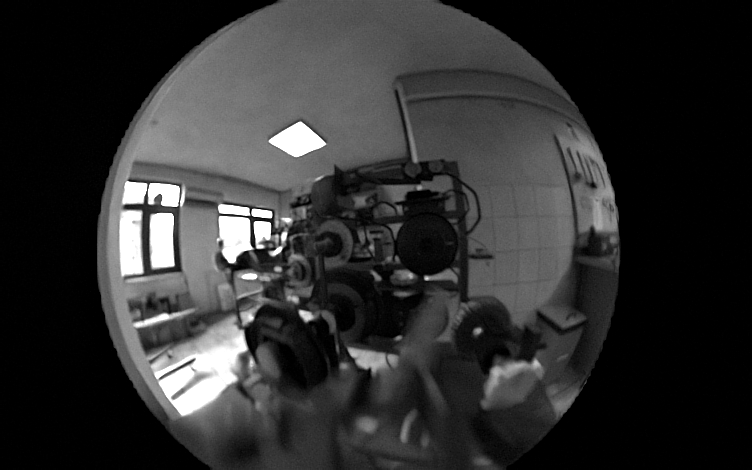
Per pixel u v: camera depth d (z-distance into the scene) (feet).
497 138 2.558
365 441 0.596
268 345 0.891
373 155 8.529
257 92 3.120
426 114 3.162
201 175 6.537
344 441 0.169
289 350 0.983
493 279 2.943
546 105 1.391
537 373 1.655
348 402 0.195
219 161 6.167
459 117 2.851
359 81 3.473
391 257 9.145
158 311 3.676
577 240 1.813
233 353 4.095
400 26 1.396
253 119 4.284
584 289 1.427
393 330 2.725
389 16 1.092
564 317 1.504
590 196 1.293
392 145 7.482
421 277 2.376
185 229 5.960
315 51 2.188
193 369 2.645
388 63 2.742
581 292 1.512
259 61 2.004
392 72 3.080
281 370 0.821
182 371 2.381
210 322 6.065
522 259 2.628
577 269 1.831
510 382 0.413
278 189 12.137
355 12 1.000
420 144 3.335
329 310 1.408
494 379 0.471
